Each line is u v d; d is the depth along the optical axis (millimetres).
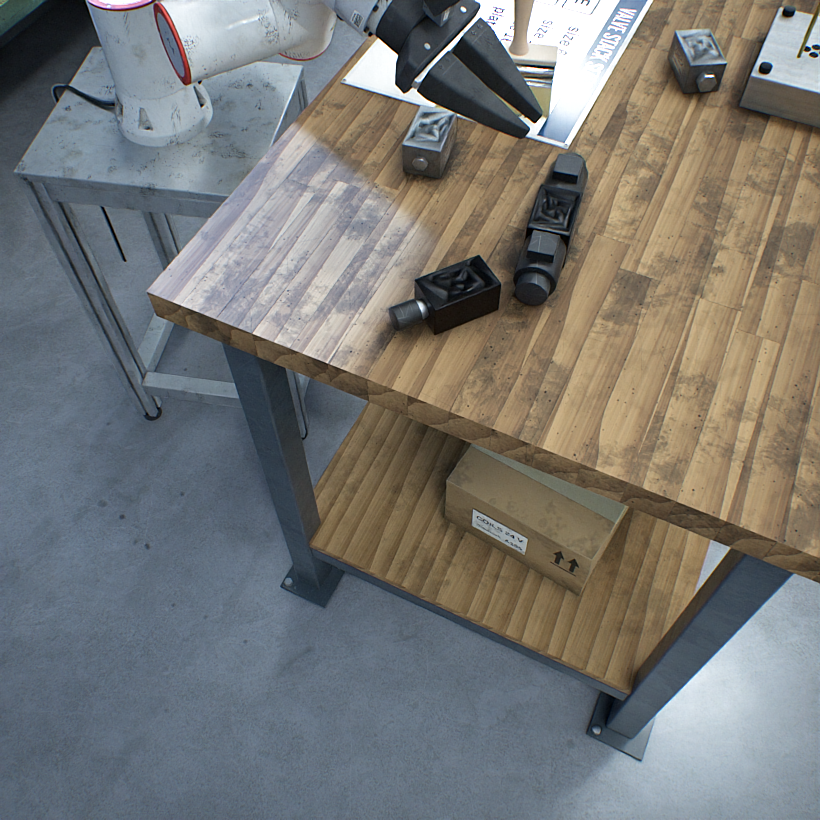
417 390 800
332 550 1403
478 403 791
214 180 1225
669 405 786
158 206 1253
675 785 1392
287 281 881
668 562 1381
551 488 1303
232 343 878
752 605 890
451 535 1414
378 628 1549
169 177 1231
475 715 1460
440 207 939
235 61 842
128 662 1522
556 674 1497
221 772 1415
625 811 1372
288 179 970
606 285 870
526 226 920
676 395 792
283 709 1471
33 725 1463
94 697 1488
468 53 791
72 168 1245
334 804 1385
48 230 1340
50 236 1352
